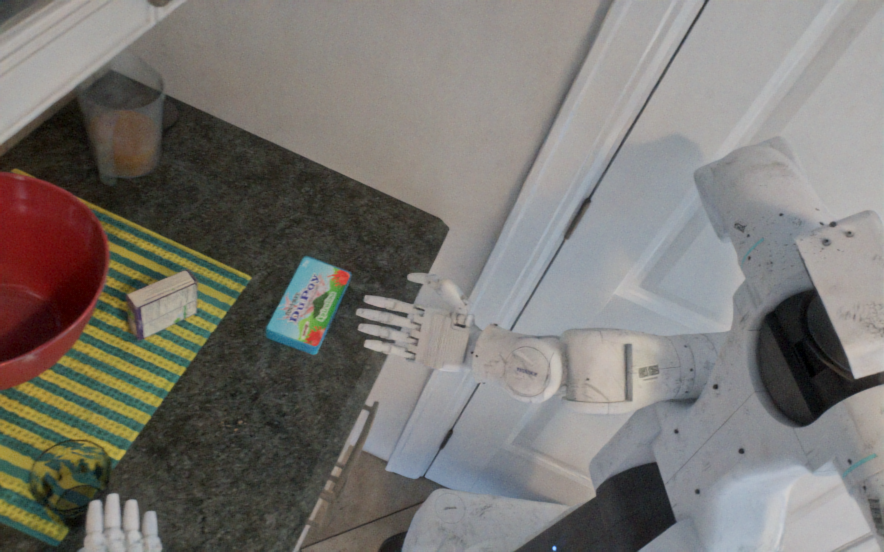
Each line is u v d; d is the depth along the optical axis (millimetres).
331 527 1801
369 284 1139
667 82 970
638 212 1131
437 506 1509
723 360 774
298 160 1263
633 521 964
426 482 1943
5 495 813
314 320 1048
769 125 974
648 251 1181
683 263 1174
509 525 1527
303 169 1253
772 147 803
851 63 883
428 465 1895
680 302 1239
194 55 1194
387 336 1000
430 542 1477
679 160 1045
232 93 1225
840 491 1447
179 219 1115
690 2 880
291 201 1200
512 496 1866
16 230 939
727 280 1170
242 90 1213
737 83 942
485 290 1334
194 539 841
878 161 956
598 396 841
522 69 1026
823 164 983
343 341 1062
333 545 1776
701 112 984
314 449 948
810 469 646
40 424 870
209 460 902
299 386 998
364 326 1003
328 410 988
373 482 1903
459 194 1222
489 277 1304
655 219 1130
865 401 596
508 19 981
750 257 724
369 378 1045
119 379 931
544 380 855
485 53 1027
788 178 737
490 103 1081
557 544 1119
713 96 964
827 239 605
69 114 1183
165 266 1053
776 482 796
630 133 1040
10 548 785
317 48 1109
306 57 1127
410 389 1675
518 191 1178
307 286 1081
